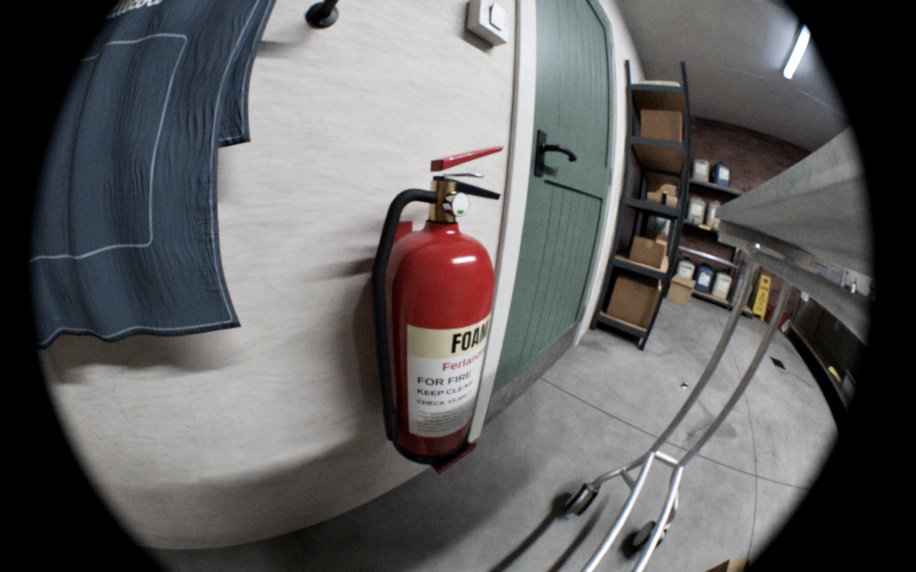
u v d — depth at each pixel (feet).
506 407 3.064
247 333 0.810
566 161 2.298
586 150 2.723
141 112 0.207
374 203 1.090
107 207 0.206
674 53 3.944
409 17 0.849
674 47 3.673
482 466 2.218
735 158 5.973
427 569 1.028
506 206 1.720
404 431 1.069
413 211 1.248
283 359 0.949
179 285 0.410
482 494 1.865
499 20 1.047
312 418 1.112
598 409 2.975
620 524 0.827
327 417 1.182
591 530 1.260
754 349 3.497
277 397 0.949
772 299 5.094
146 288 0.341
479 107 1.334
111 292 0.245
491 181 1.586
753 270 0.828
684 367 3.599
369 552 1.114
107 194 0.197
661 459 1.276
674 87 2.926
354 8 0.673
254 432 0.865
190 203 0.399
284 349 0.946
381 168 1.060
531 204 2.008
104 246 0.215
